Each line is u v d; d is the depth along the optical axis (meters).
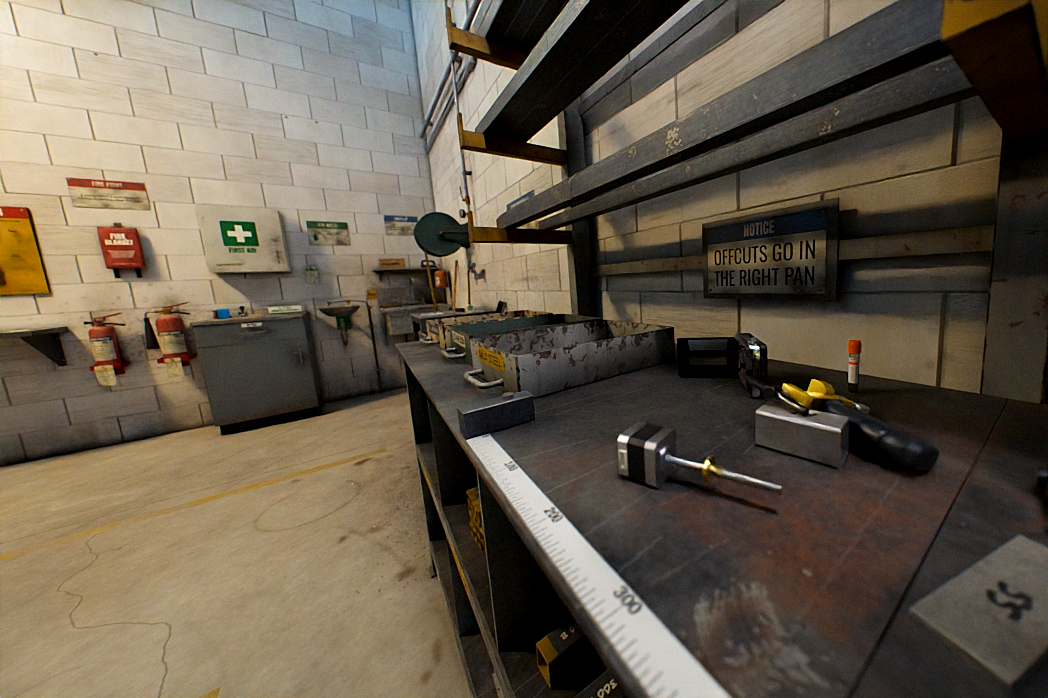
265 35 2.981
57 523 1.734
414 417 1.229
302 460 2.258
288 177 3.132
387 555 1.416
